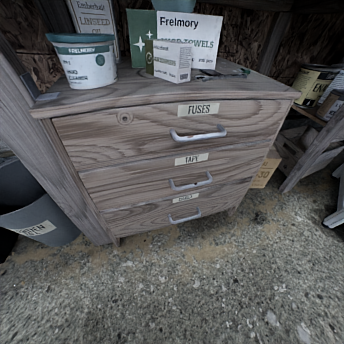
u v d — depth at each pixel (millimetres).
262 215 804
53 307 499
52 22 517
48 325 471
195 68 430
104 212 454
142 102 269
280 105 368
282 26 746
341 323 511
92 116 259
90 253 634
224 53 803
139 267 612
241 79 380
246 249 677
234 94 309
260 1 649
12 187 572
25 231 485
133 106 274
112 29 395
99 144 301
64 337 455
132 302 522
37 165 317
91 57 246
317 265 625
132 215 506
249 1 637
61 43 226
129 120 287
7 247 598
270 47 804
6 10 507
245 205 848
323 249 674
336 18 847
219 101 314
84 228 536
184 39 374
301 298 543
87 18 363
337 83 765
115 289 547
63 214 550
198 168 441
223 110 332
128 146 325
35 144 286
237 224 767
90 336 456
